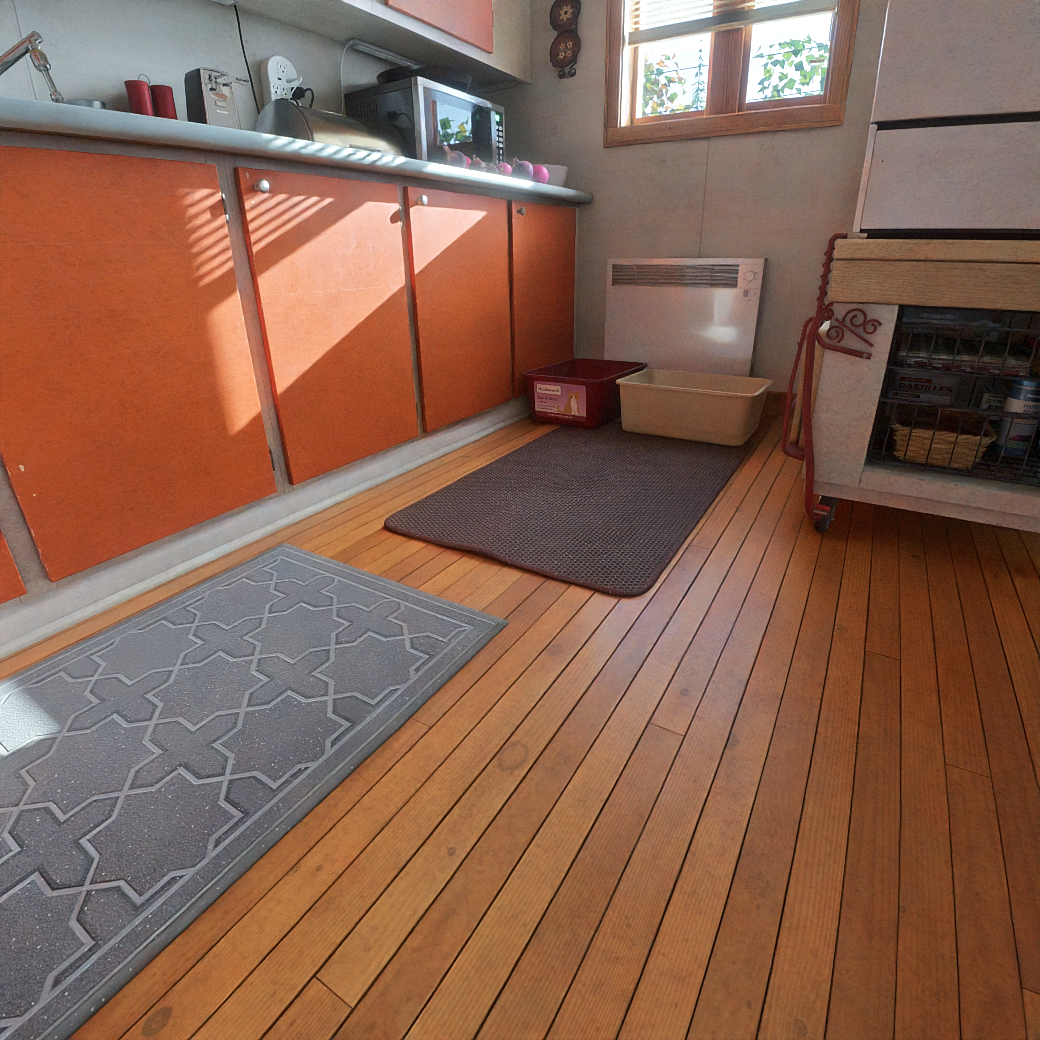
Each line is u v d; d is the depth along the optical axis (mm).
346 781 696
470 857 603
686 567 1164
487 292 1899
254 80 1621
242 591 1099
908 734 740
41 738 751
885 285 1025
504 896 564
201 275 1088
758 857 593
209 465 1184
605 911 552
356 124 1655
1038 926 510
